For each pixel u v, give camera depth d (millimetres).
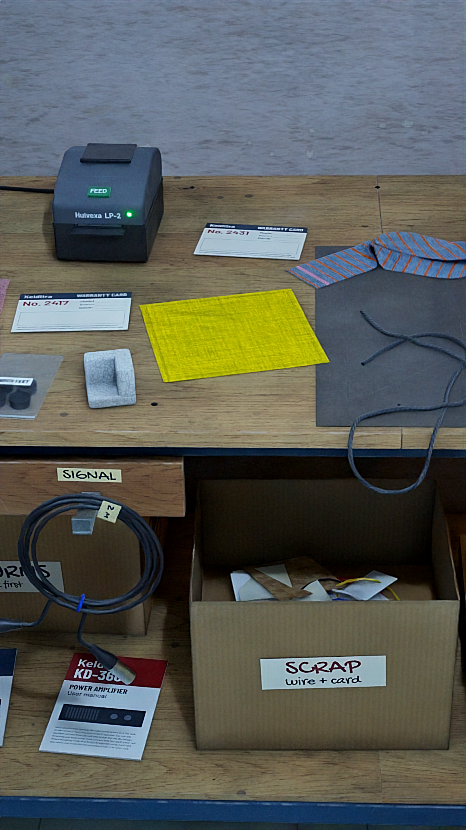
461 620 2427
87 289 2051
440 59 2285
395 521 2323
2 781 2141
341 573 2355
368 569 2362
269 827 2329
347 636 2061
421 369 1839
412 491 2292
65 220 2084
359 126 2349
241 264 2108
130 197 2071
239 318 1964
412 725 2148
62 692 2292
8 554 2341
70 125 2370
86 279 2078
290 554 2362
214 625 2056
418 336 1906
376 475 2703
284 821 2127
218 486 2295
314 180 2365
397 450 1780
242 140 2370
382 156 2374
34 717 2253
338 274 2066
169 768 2156
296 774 2140
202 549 2361
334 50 2285
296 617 2045
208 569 2371
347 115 2340
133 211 2066
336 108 2335
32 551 1798
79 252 2108
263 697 2125
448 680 2101
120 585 2358
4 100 2353
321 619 2046
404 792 2106
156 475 1792
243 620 2050
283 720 2148
